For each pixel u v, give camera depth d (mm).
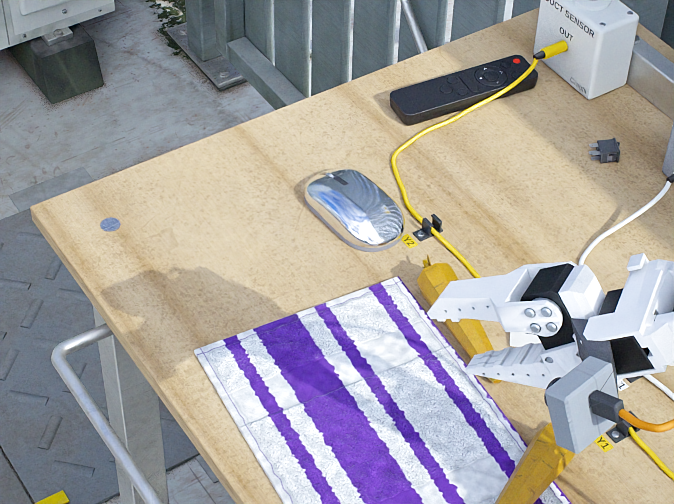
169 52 2763
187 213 1292
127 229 1276
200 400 1142
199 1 2618
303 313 1204
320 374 1158
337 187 1283
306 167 1338
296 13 2427
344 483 1084
